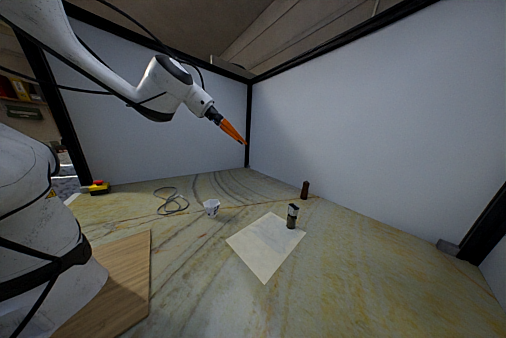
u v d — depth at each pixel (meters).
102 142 0.818
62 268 0.265
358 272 0.412
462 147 0.478
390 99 0.594
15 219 0.207
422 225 0.573
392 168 0.617
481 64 0.440
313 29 1.215
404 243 0.545
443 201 0.524
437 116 0.508
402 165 0.592
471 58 0.450
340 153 0.779
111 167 0.871
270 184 1.090
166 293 0.329
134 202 0.710
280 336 0.272
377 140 0.644
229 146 1.390
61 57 0.251
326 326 0.291
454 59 0.471
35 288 0.246
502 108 0.424
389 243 0.539
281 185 1.084
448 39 0.476
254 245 0.483
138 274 0.359
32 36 0.228
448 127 0.494
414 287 0.385
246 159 1.538
